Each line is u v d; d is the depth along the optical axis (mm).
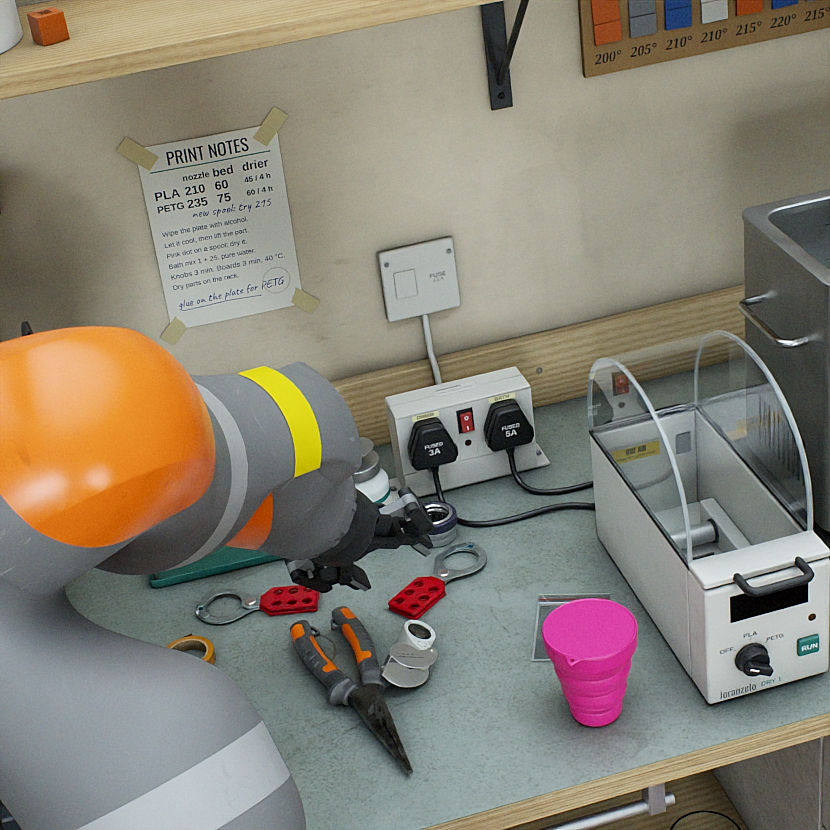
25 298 1621
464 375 1780
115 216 1603
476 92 1641
